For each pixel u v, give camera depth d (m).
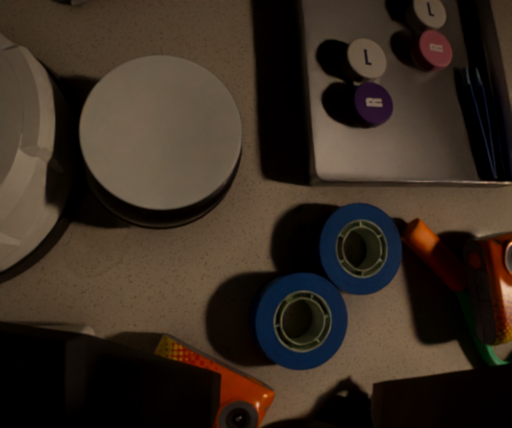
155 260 0.250
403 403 0.093
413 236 0.277
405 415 0.091
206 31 0.278
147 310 0.245
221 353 0.252
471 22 0.332
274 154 0.277
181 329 0.248
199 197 0.201
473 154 0.312
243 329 0.257
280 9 0.294
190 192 0.201
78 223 0.243
